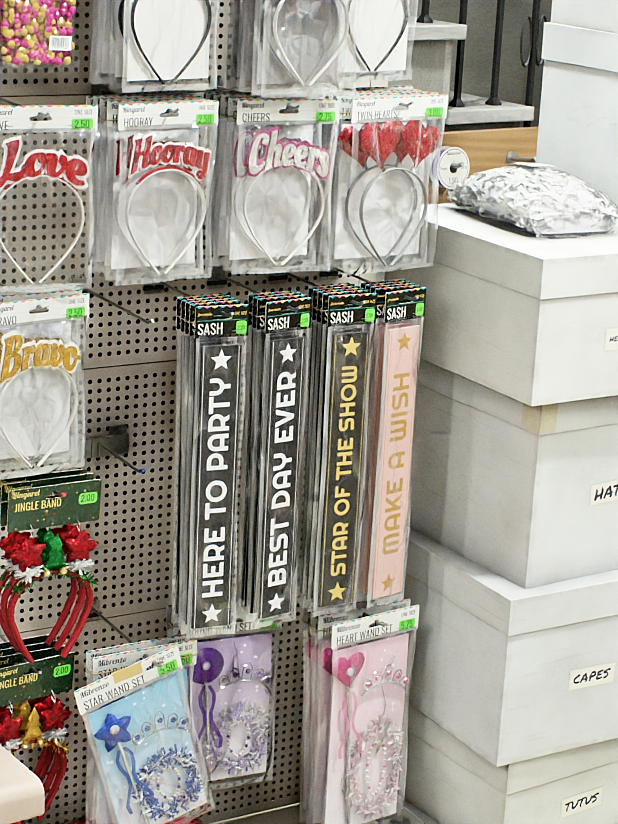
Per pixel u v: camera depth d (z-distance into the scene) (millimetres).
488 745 2844
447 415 2907
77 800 2927
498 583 2811
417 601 2979
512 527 2802
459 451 2891
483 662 2833
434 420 2937
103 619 2801
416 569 2966
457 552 2926
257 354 2648
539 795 2915
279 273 2845
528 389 2659
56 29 2379
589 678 2878
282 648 3047
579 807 2976
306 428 2953
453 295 2792
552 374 2662
